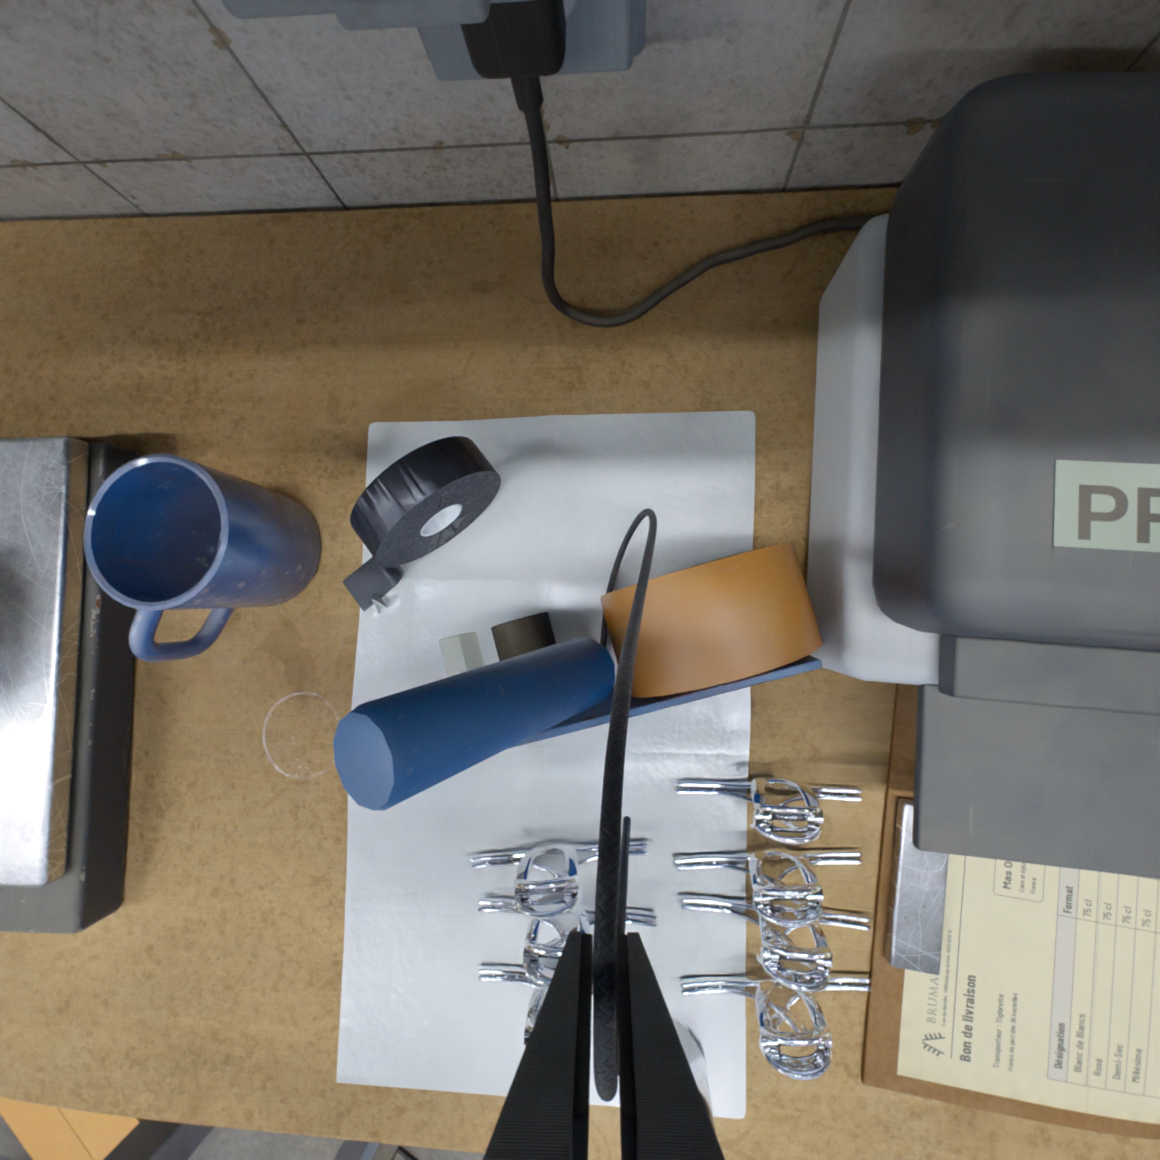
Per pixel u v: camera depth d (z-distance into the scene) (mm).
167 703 382
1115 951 320
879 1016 329
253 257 400
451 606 369
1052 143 195
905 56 290
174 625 386
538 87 227
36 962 378
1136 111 194
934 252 213
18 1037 375
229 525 290
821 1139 331
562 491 367
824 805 343
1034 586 187
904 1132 327
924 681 267
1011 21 273
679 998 341
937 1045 325
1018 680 245
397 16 117
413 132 341
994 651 247
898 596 226
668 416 366
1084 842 259
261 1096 359
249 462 389
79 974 375
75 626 349
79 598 352
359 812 365
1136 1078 315
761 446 361
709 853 345
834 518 298
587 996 92
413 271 389
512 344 379
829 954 286
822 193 369
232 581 305
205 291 401
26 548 344
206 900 371
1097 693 242
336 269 394
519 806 355
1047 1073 319
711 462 362
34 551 343
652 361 370
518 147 351
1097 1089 317
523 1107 73
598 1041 97
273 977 364
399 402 383
